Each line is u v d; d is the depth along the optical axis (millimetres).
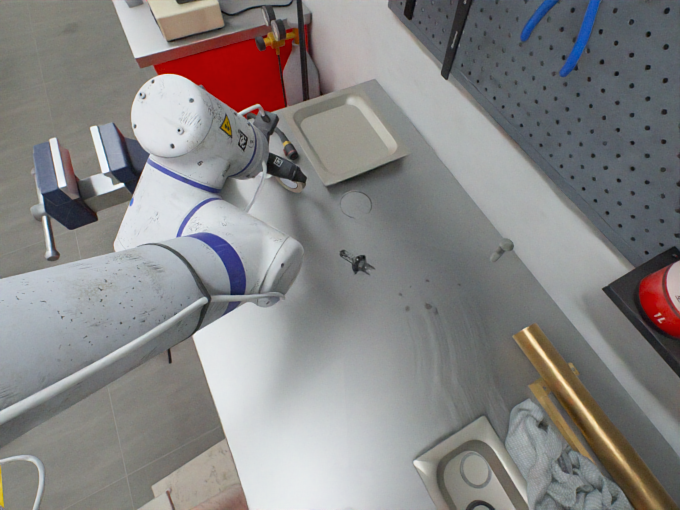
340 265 758
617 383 670
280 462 590
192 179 455
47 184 615
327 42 1246
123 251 299
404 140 929
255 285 405
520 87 585
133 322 257
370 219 814
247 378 648
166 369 1494
